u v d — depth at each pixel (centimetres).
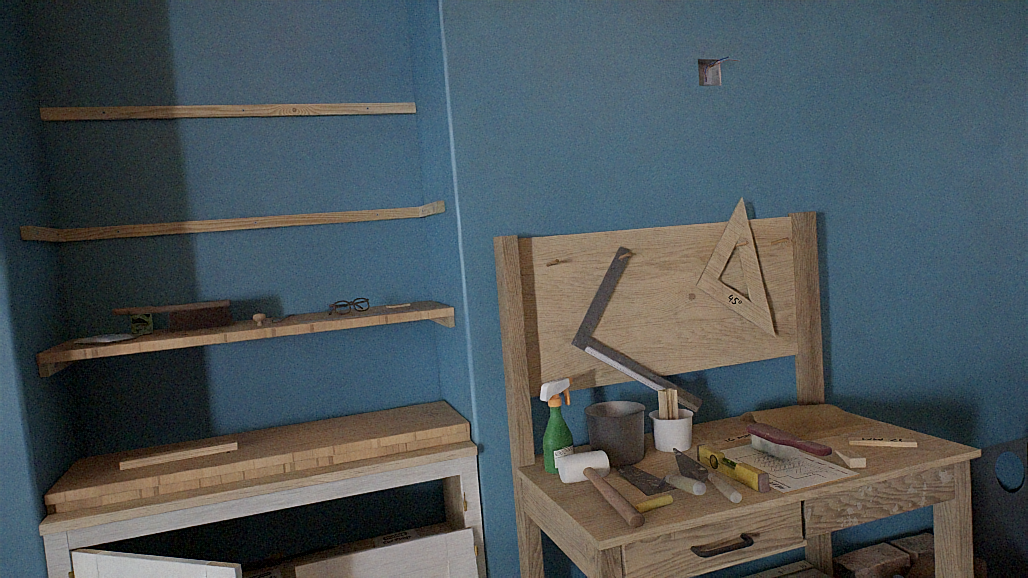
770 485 152.0
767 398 216.9
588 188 193.7
